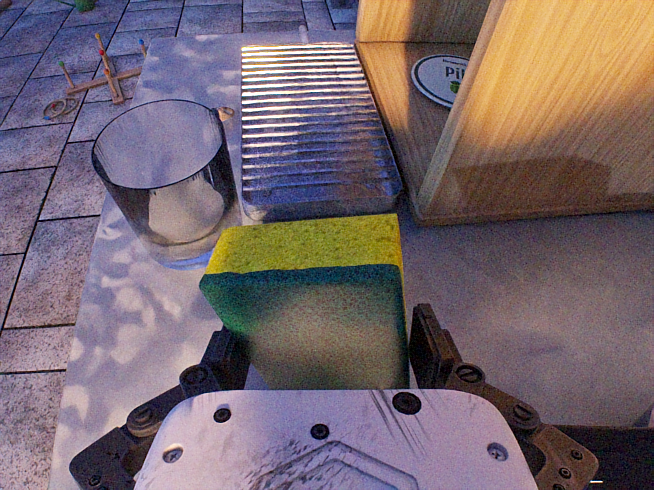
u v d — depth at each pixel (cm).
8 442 91.3
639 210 32.7
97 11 228.6
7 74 187.0
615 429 15.0
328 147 34.6
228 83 40.4
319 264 12.0
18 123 163.4
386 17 40.2
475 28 42.2
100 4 234.7
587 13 15.6
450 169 24.1
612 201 29.9
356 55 39.9
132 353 23.7
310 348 14.7
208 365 14.5
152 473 8.4
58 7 233.6
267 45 41.1
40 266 122.1
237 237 13.9
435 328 15.2
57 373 102.9
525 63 17.8
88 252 126.1
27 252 125.1
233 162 33.6
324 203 28.7
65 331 110.0
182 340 24.4
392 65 40.2
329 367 15.7
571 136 22.6
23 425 94.1
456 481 8.0
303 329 13.7
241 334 14.6
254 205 27.9
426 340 14.9
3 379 100.5
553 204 29.1
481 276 28.0
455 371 13.2
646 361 24.5
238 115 37.3
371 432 9.3
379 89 37.5
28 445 91.4
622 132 22.7
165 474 8.4
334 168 33.1
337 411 9.9
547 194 27.8
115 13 226.5
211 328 24.9
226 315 13.7
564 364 24.3
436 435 9.2
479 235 30.2
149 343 24.2
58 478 19.3
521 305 26.7
